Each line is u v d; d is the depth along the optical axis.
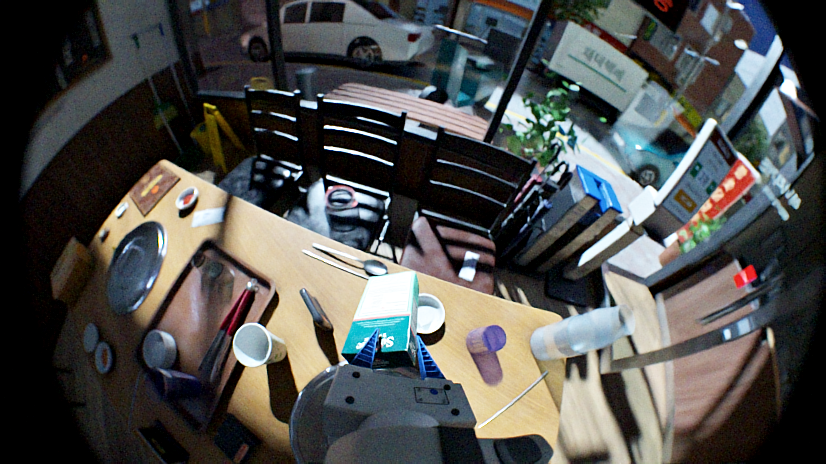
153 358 0.209
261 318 0.391
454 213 1.666
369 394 0.123
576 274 1.385
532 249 1.262
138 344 0.209
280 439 0.253
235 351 0.259
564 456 0.720
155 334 0.238
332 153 0.986
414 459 0.060
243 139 1.634
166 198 0.472
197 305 0.348
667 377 1.007
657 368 1.091
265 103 1.292
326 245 0.535
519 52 0.772
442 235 0.958
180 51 0.891
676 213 0.672
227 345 0.328
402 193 1.658
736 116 0.364
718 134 0.375
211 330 0.331
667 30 0.338
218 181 1.387
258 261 0.464
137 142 0.881
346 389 0.121
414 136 1.272
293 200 1.118
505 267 1.468
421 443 0.070
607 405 0.921
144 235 0.365
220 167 1.475
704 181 0.518
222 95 1.276
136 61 0.531
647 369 1.088
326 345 0.398
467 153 1.264
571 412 0.903
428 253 0.892
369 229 0.903
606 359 1.074
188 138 1.475
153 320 0.264
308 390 0.328
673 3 0.235
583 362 1.117
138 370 0.184
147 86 0.761
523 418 0.362
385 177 1.583
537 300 1.356
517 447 0.078
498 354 0.453
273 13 0.761
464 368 0.424
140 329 0.242
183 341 0.287
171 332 0.283
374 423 0.095
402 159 1.413
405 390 0.136
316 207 0.913
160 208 0.445
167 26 0.623
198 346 0.298
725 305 0.394
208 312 0.350
